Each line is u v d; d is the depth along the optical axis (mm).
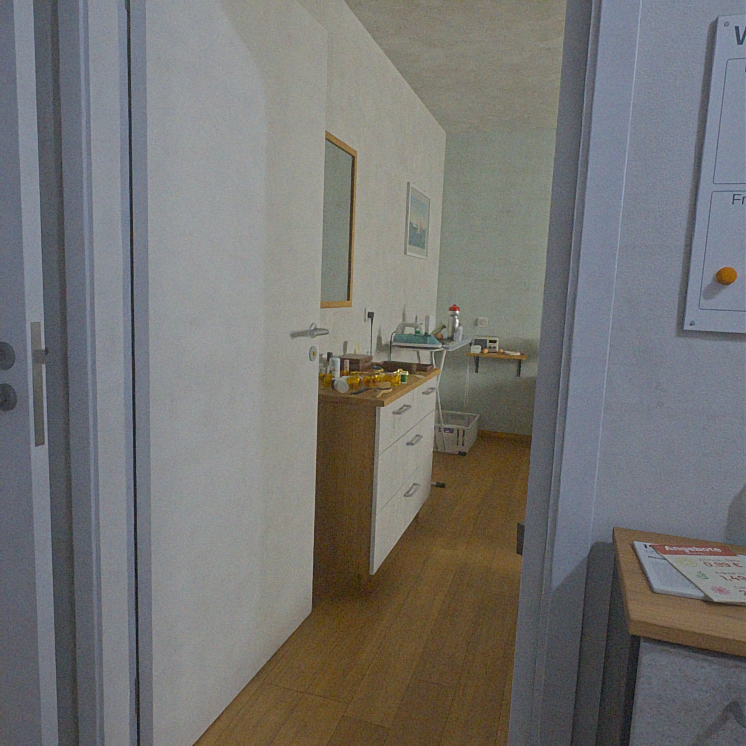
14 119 1042
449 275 4950
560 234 939
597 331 887
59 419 1244
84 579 1259
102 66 1147
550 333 961
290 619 2046
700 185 826
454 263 4926
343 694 1784
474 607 2304
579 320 893
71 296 1183
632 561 789
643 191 857
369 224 3222
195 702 1550
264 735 1610
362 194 3080
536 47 3069
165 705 1433
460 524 3115
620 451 907
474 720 1698
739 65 796
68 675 1321
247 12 1507
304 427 2021
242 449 1661
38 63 1156
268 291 1721
